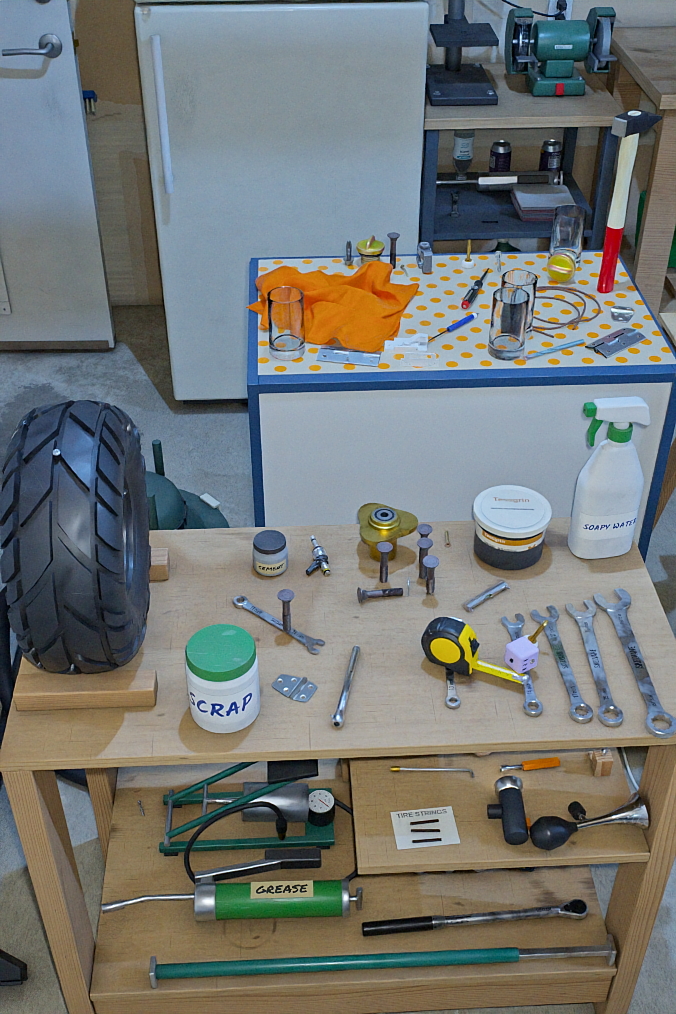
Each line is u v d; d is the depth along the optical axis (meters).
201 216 2.977
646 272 3.298
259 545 1.650
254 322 1.935
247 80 2.769
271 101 2.803
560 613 1.610
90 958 1.763
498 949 1.765
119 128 3.561
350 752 1.421
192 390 3.301
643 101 3.594
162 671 1.520
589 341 1.881
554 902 1.864
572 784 1.682
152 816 1.999
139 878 1.900
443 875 1.905
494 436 1.875
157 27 2.683
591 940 1.810
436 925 1.813
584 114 3.120
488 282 2.051
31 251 3.450
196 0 2.655
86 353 3.675
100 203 3.708
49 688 1.453
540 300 1.996
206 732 1.436
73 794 2.283
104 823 2.055
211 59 2.734
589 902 1.864
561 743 1.431
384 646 1.558
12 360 3.639
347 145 2.880
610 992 1.819
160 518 2.138
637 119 1.819
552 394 1.831
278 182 2.931
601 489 1.622
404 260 2.123
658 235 3.229
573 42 3.158
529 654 1.485
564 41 3.155
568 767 1.707
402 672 1.519
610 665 1.529
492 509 1.672
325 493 1.930
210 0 2.657
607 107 3.166
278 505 1.941
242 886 1.825
